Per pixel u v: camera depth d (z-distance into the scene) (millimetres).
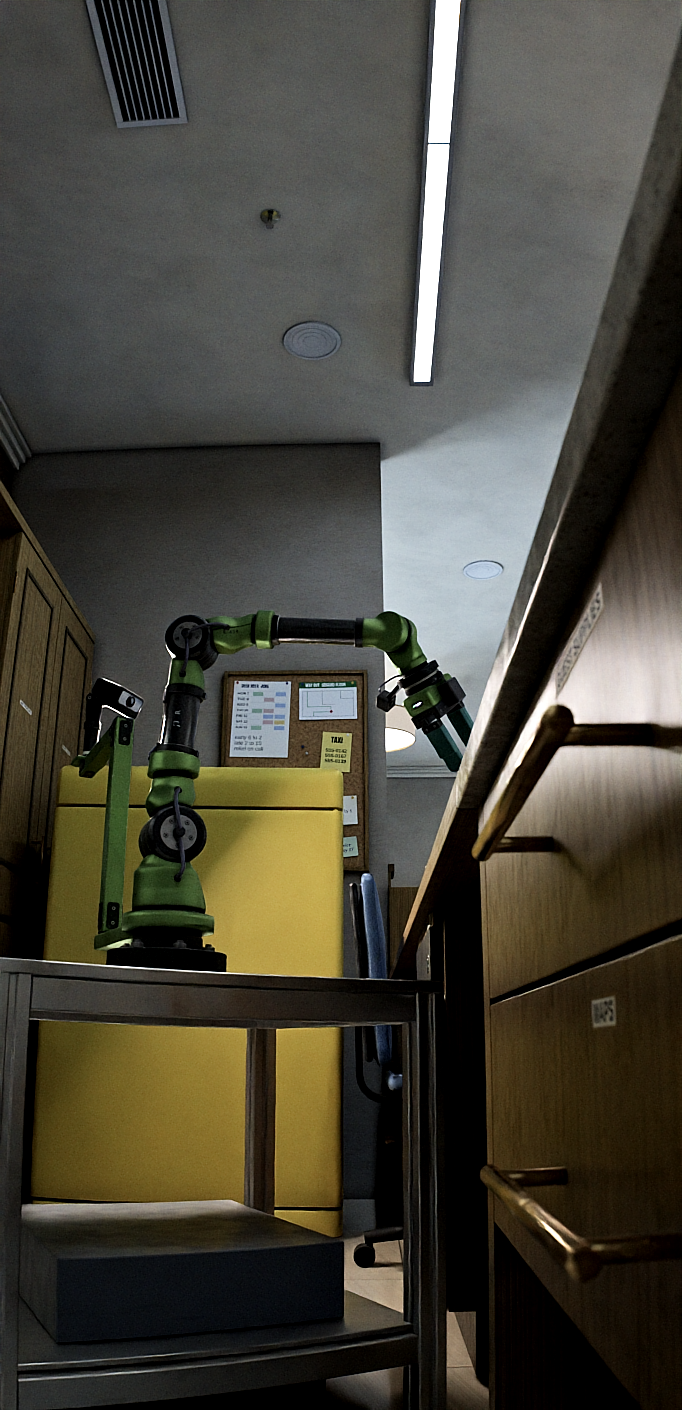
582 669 470
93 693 1913
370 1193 3026
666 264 273
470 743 789
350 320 3301
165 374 3576
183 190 2736
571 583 476
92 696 1949
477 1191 1381
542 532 463
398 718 6215
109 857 1576
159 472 3992
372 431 3932
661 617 341
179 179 2694
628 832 387
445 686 1470
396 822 8409
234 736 3569
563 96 2394
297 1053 2499
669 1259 293
